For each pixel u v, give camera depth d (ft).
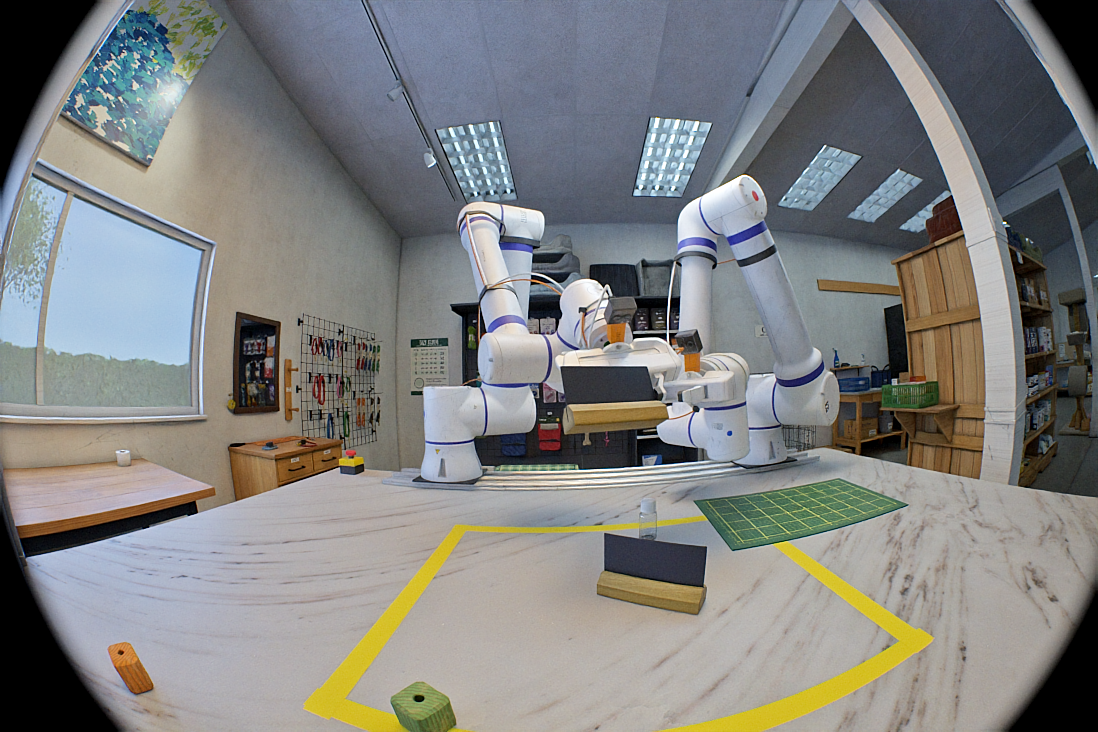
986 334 2.249
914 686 0.353
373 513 2.482
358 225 10.748
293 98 6.173
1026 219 6.806
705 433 2.498
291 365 7.531
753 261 2.734
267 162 5.965
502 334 2.321
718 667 0.855
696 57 6.359
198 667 0.413
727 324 13.696
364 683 0.740
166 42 1.590
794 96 5.921
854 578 1.123
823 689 0.572
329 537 1.902
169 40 1.632
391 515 2.486
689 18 5.285
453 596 1.440
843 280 13.748
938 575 0.805
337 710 0.569
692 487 3.127
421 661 0.933
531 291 11.808
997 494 1.076
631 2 5.056
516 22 5.579
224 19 2.734
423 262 14.182
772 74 5.973
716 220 2.815
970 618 0.431
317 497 2.664
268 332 6.698
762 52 5.777
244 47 3.795
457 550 1.975
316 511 2.324
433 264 14.162
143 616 0.420
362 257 11.181
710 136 9.050
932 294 5.718
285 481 5.337
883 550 1.246
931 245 5.416
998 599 0.380
